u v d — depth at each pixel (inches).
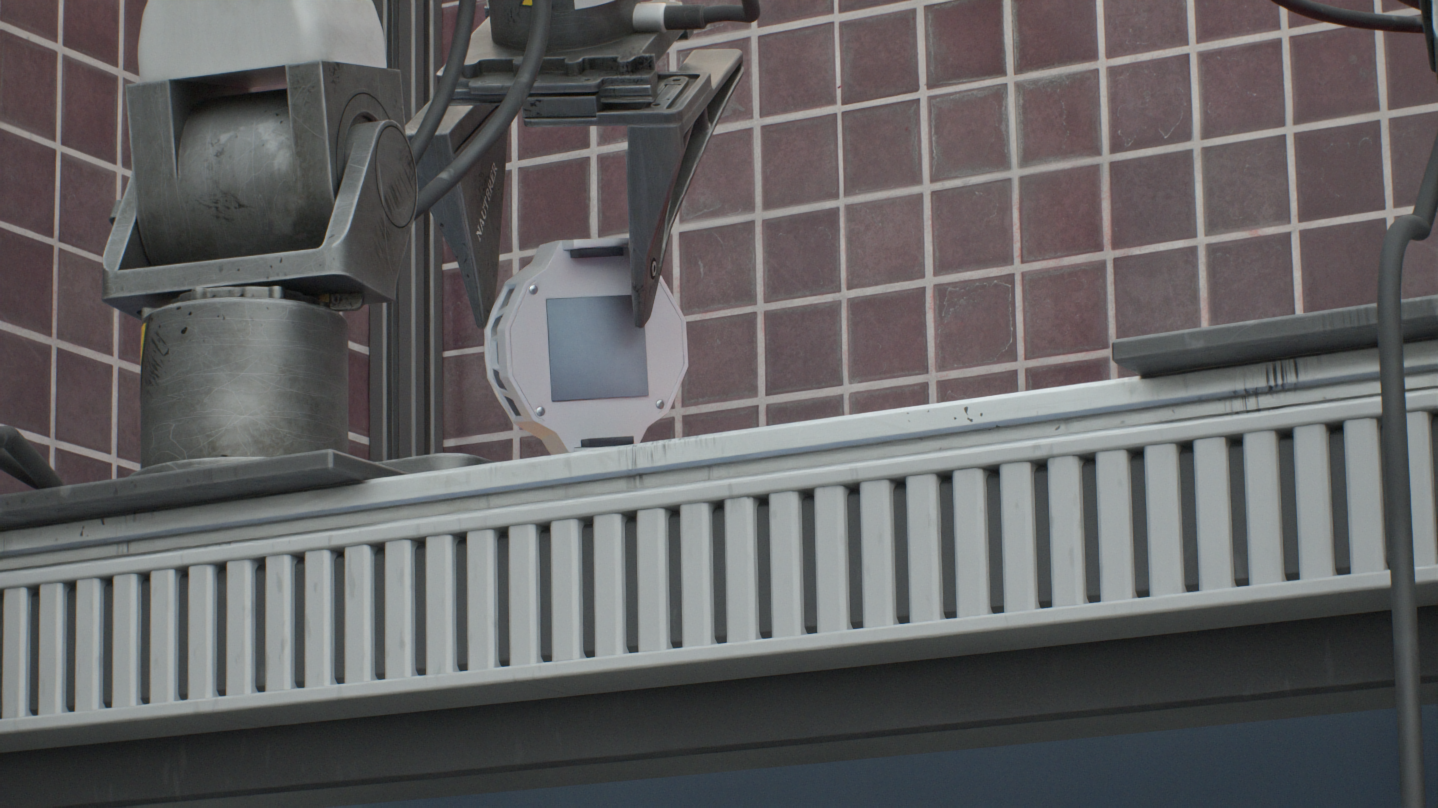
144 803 46.17
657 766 43.79
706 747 42.86
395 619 43.05
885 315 86.66
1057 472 39.77
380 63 52.12
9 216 80.77
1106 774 56.32
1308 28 83.25
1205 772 56.36
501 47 62.79
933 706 41.71
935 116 86.95
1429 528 37.90
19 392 80.39
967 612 39.95
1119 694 40.77
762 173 88.69
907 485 40.53
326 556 43.63
